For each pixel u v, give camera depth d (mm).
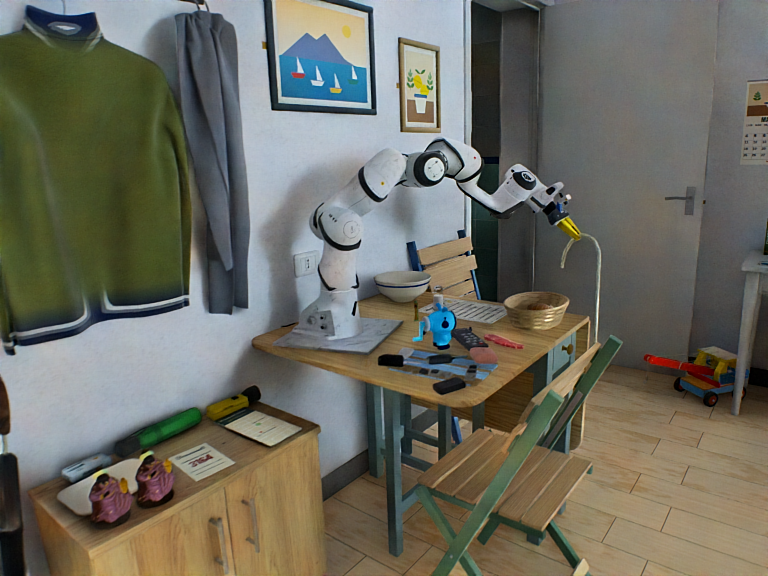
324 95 1835
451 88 2446
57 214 1204
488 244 3903
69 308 1198
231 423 1530
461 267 2514
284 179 1756
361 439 2237
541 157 3336
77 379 1316
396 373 1405
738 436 2428
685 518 1903
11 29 1115
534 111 3291
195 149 1411
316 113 1828
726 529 1833
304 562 1541
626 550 1764
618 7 2866
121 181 1292
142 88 1293
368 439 2213
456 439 2361
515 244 3596
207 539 1263
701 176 2805
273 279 1770
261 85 1639
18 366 1208
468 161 1739
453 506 2033
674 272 2979
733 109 2755
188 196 1402
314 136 1834
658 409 2722
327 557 1789
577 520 1924
